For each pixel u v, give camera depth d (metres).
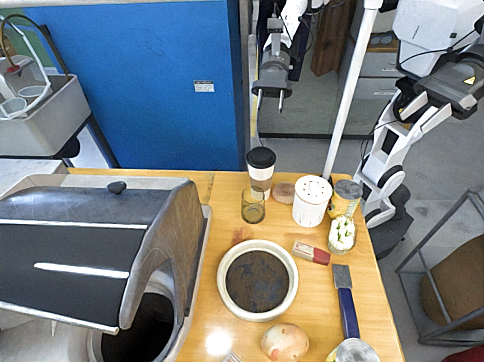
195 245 0.633
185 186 0.542
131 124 1.542
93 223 0.409
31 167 0.608
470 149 2.306
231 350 0.543
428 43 0.761
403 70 0.902
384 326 0.565
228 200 0.820
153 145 1.653
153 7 1.091
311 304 0.601
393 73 1.689
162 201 0.463
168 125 1.532
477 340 1.292
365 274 0.645
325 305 0.599
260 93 0.778
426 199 1.937
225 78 1.301
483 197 0.968
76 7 1.109
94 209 0.443
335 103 2.183
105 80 1.346
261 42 1.827
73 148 1.410
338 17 1.637
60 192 0.497
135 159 1.753
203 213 0.745
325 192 0.671
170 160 1.740
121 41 1.199
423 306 1.372
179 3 1.075
